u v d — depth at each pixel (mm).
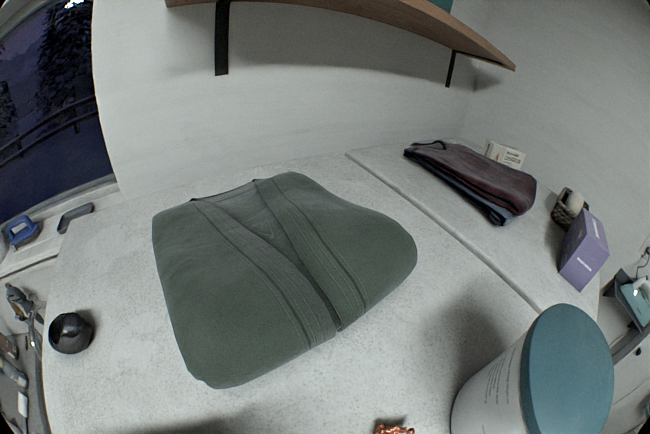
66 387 90
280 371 193
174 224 281
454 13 612
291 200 326
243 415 151
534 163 780
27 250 262
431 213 431
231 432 135
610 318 425
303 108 587
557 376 74
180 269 202
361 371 199
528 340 106
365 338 230
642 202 292
